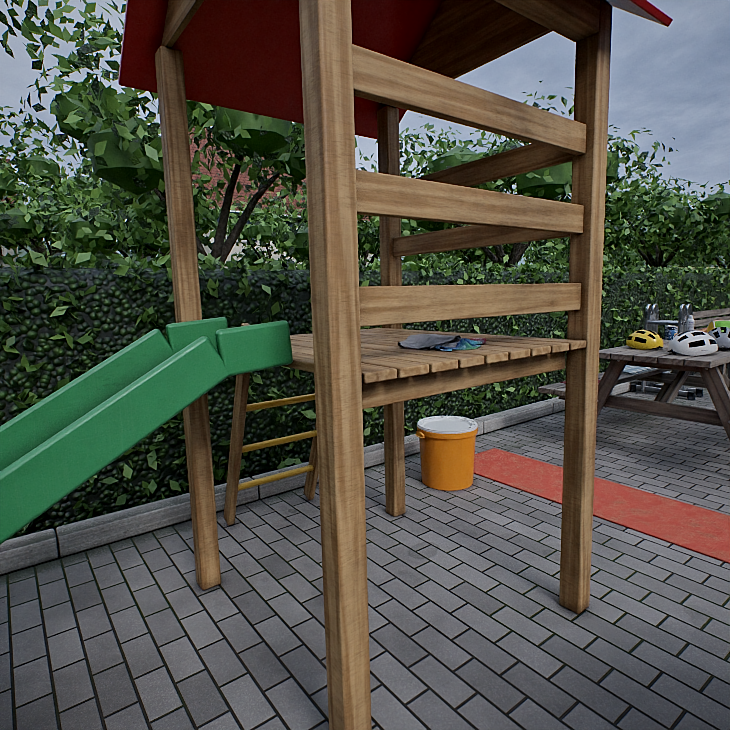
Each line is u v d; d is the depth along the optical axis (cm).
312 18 95.1
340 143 98.7
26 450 135.0
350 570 110.7
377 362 124.2
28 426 134.8
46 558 222.8
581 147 155.4
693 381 419.0
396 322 115.9
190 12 151.2
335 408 104.1
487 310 135.4
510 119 133.7
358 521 110.7
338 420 104.8
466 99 122.9
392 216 113.7
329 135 97.0
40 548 221.0
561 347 153.9
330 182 98.1
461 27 196.0
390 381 123.1
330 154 97.5
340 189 99.7
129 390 108.6
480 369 143.6
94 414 104.9
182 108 175.9
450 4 199.1
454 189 123.3
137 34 169.2
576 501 172.8
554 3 135.7
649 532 233.4
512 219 138.2
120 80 179.7
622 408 346.4
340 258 101.2
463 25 195.1
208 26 175.9
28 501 99.1
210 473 194.9
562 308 157.5
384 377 111.4
